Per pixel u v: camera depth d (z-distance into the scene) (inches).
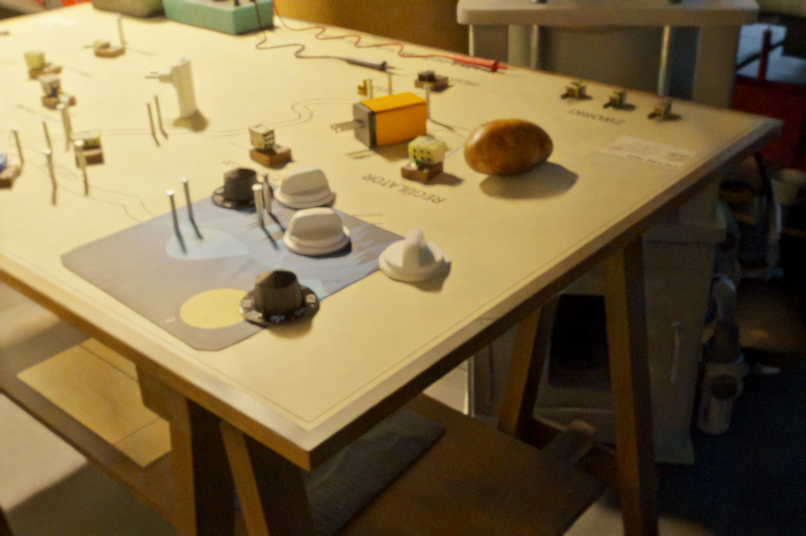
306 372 26.67
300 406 25.29
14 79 52.23
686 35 58.88
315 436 24.19
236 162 40.60
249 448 30.61
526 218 34.94
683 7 54.60
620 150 40.44
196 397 26.59
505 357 67.49
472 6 56.37
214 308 29.85
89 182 39.16
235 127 44.43
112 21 63.15
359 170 39.42
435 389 78.65
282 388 26.04
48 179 39.57
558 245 32.98
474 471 51.77
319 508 48.77
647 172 38.34
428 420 55.40
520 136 37.49
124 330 28.96
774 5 78.94
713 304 70.42
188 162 40.77
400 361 27.01
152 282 31.45
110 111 46.99
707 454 70.47
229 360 27.32
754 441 71.62
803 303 88.83
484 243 33.28
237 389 26.08
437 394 78.03
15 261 33.18
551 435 58.13
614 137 41.85
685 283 62.60
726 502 65.98
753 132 41.92
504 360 67.62
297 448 23.93
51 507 67.58
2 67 54.37
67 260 33.02
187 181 35.07
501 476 51.35
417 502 49.77
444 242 33.44
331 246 32.95
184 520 36.16
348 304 29.89
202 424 29.75
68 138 43.57
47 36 60.21
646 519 53.63
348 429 24.65
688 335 64.48
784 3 78.34
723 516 64.80
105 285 31.37
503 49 57.51
